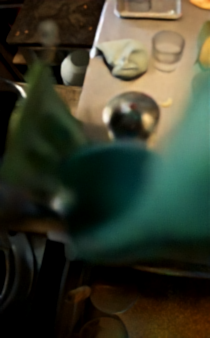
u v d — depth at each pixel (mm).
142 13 633
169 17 630
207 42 555
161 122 577
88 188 218
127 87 607
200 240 101
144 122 480
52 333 732
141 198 213
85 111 603
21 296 773
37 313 793
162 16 631
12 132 221
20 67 1286
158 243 125
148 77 608
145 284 1376
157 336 1293
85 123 596
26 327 755
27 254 804
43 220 273
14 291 774
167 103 577
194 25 635
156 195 108
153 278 1379
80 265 962
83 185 221
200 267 1364
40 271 803
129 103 472
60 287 768
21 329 755
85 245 206
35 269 800
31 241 823
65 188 235
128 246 152
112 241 167
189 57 611
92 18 723
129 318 1337
